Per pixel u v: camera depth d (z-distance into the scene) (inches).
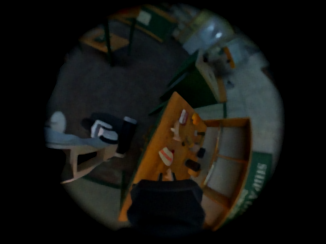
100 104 26.53
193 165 14.31
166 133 14.69
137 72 38.14
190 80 23.05
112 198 15.17
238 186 5.51
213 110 26.81
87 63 16.76
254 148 7.42
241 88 15.68
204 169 17.79
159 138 13.72
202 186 11.48
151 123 43.60
